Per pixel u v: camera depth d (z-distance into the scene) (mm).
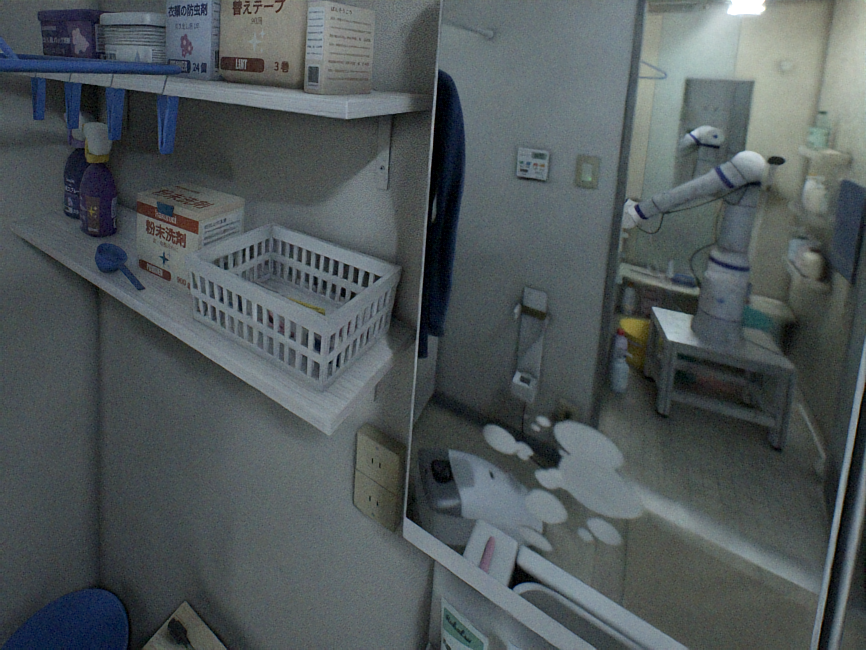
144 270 707
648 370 324
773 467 288
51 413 1043
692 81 302
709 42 296
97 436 1143
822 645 286
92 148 834
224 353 524
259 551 808
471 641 492
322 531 717
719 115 295
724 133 294
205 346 542
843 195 264
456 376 411
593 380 345
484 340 394
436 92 408
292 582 763
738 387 296
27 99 940
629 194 326
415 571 621
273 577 790
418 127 585
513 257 376
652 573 329
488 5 377
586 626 357
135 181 985
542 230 361
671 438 318
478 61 385
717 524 306
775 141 280
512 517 387
